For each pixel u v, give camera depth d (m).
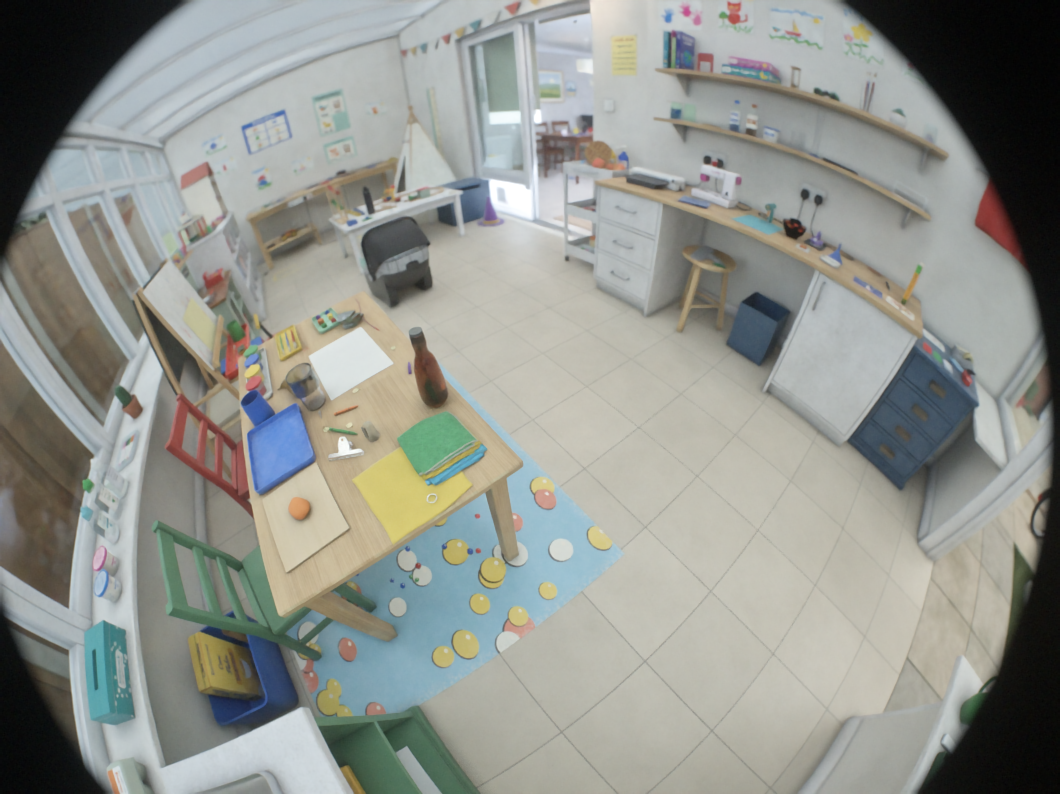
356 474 0.750
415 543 1.227
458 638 1.007
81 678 0.287
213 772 0.284
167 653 0.639
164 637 0.668
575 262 2.567
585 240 2.569
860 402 1.099
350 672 0.930
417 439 0.763
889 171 0.728
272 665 0.845
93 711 0.236
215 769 0.289
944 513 0.797
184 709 0.554
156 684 0.515
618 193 1.660
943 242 0.660
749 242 1.642
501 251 2.798
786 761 0.593
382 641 1.002
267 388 0.984
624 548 1.160
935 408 0.828
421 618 1.052
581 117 4.816
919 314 0.811
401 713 0.749
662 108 1.510
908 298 0.835
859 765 0.395
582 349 1.853
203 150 2.320
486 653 0.972
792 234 1.150
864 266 1.063
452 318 2.147
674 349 1.817
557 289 2.292
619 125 1.821
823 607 0.890
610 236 1.897
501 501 0.857
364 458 0.777
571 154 4.891
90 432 0.718
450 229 3.332
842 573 0.947
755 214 1.384
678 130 1.485
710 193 1.444
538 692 0.886
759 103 1.055
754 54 0.864
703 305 1.803
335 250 3.419
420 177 3.290
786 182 1.237
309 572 0.604
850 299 0.957
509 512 0.922
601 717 0.818
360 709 0.852
